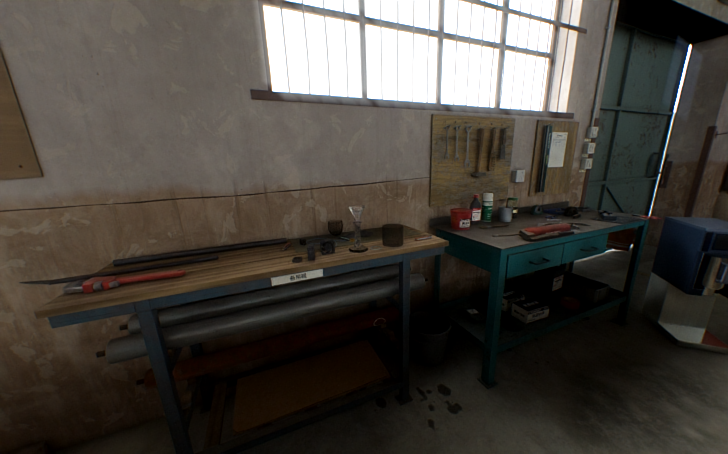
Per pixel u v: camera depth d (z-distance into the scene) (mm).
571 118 2091
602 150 3076
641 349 1733
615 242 2056
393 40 1586
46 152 993
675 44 3188
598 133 2977
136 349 934
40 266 1055
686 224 1741
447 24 1699
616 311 2173
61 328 1124
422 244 1235
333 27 1442
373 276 1468
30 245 1031
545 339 1862
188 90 1118
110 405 1261
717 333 1863
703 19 2614
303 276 1028
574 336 1883
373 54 1558
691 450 1128
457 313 1854
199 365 1207
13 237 1007
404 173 1614
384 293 1304
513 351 1754
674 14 2504
